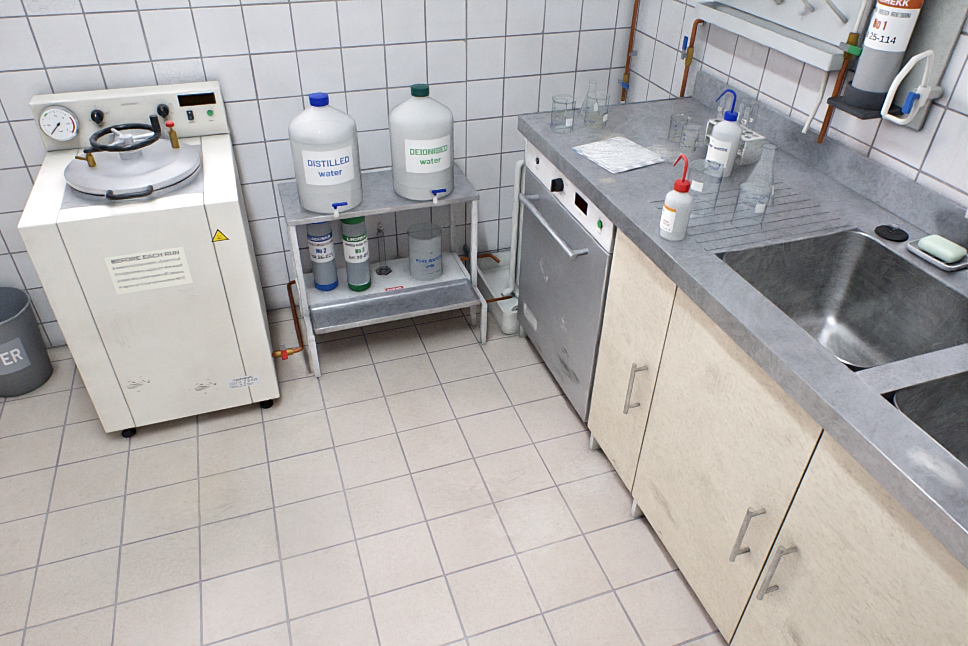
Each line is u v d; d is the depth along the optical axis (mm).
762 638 1487
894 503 1079
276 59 2304
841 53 1758
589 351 2064
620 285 1810
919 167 1616
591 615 1788
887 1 1485
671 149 1989
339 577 1861
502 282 2983
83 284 1889
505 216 2964
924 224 1615
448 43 2463
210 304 2051
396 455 2218
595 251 1904
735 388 1417
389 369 2558
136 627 1737
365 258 2561
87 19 2066
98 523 1985
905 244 1568
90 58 2126
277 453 2214
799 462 1272
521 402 2430
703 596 1693
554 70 2656
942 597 1026
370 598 1814
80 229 1803
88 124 2121
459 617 1777
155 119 1940
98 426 2294
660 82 2545
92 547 1921
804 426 1242
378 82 2459
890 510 1090
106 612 1767
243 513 2024
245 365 2215
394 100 2516
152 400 2174
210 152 2151
